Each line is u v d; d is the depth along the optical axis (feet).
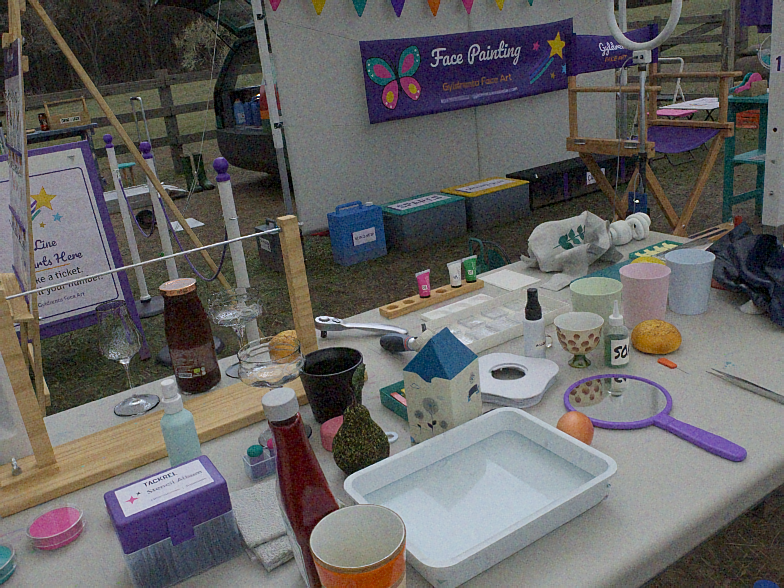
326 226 14.651
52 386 9.738
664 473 2.486
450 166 16.003
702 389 3.003
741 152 19.698
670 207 9.363
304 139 13.942
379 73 14.208
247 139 20.433
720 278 3.872
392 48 14.245
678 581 5.132
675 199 15.566
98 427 3.296
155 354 10.414
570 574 2.081
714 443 2.570
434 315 4.141
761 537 5.447
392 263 13.405
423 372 2.711
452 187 15.579
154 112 26.536
